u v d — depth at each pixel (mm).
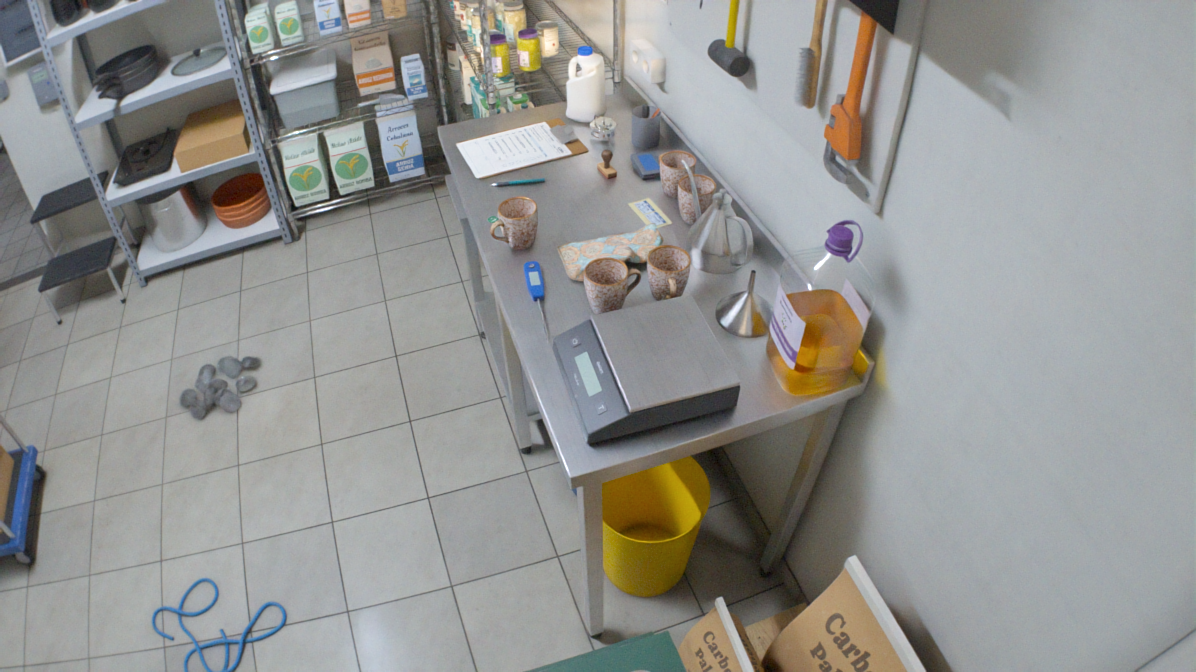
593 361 1338
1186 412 639
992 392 1012
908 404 1249
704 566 2046
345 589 1982
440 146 3588
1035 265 862
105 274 3077
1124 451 753
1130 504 749
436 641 1877
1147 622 717
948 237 1034
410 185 3473
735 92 1576
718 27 1517
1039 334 884
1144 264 670
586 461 1248
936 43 921
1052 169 783
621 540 1720
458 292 2901
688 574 2029
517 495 2232
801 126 1328
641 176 1863
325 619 1907
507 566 2054
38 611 1790
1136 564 741
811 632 1308
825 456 1612
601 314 1397
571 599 1978
